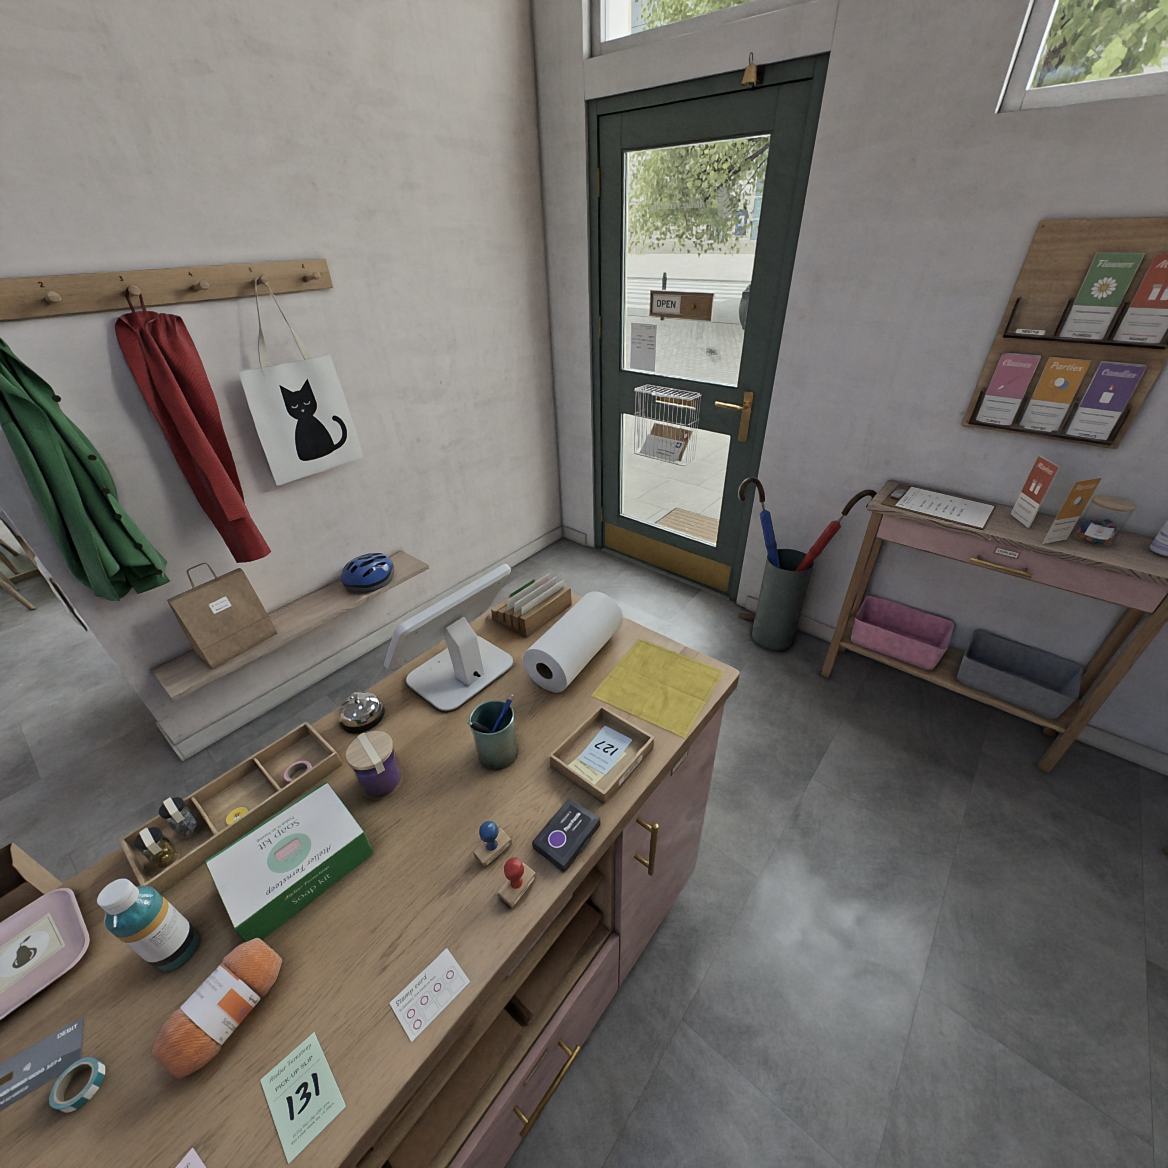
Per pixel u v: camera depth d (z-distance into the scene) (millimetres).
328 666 2449
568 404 2961
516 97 2206
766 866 1684
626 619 1282
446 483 2623
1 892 835
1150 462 1582
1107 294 1462
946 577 2098
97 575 1546
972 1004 1376
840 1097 1237
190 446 1667
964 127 1514
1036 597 1931
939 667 2100
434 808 876
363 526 2350
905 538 1877
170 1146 557
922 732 2105
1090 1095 1228
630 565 3196
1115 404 1545
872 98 1609
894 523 1878
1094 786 1887
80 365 1486
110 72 1345
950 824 1784
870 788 1904
